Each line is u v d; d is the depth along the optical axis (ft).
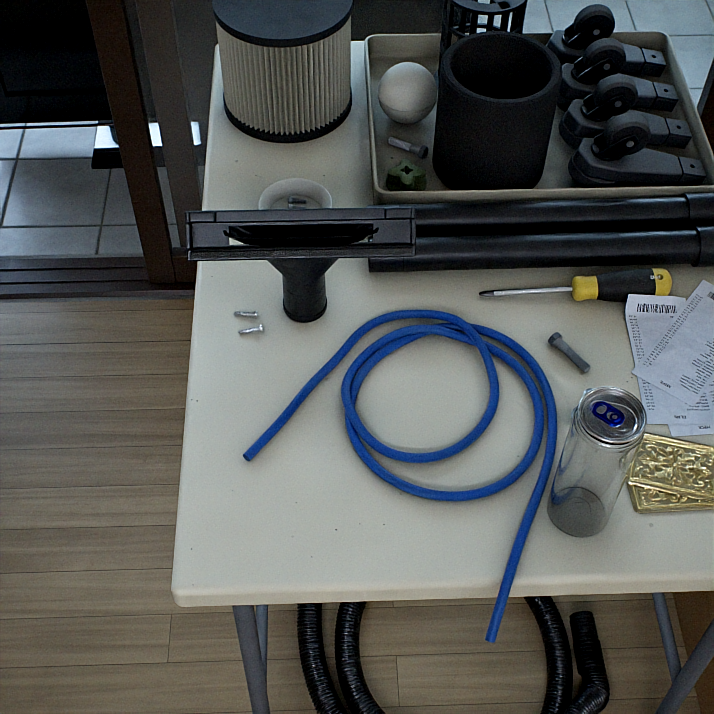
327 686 4.713
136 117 5.293
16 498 5.421
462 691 4.811
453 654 4.921
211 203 3.899
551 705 4.669
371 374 3.408
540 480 3.130
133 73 5.078
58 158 7.068
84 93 6.804
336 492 3.131
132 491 5.454
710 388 3.384
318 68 3.913
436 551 3.012
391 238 3.261
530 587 2.981
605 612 5.059
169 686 4.812
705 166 3.982
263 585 2.944
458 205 3.733
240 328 3.524
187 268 6.213
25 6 6.295
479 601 5.089
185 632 4.976
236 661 4.889
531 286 3.656
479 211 3.717
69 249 6.533
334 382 3.387
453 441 3.249
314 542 3.026
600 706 4.647
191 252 3.185
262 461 3.196
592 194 3.821
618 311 3.587
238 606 3.372
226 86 4.100
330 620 5.020
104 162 6.978
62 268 6.387
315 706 4.710
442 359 3.450
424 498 3.121
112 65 5.036
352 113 4.233
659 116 4.082
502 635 4.982
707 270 3.711
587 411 2.706
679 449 3.225
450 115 3.687
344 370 3.418
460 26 4.230
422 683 4.833
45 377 5.910
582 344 3.495
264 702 4.037
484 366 3.433
